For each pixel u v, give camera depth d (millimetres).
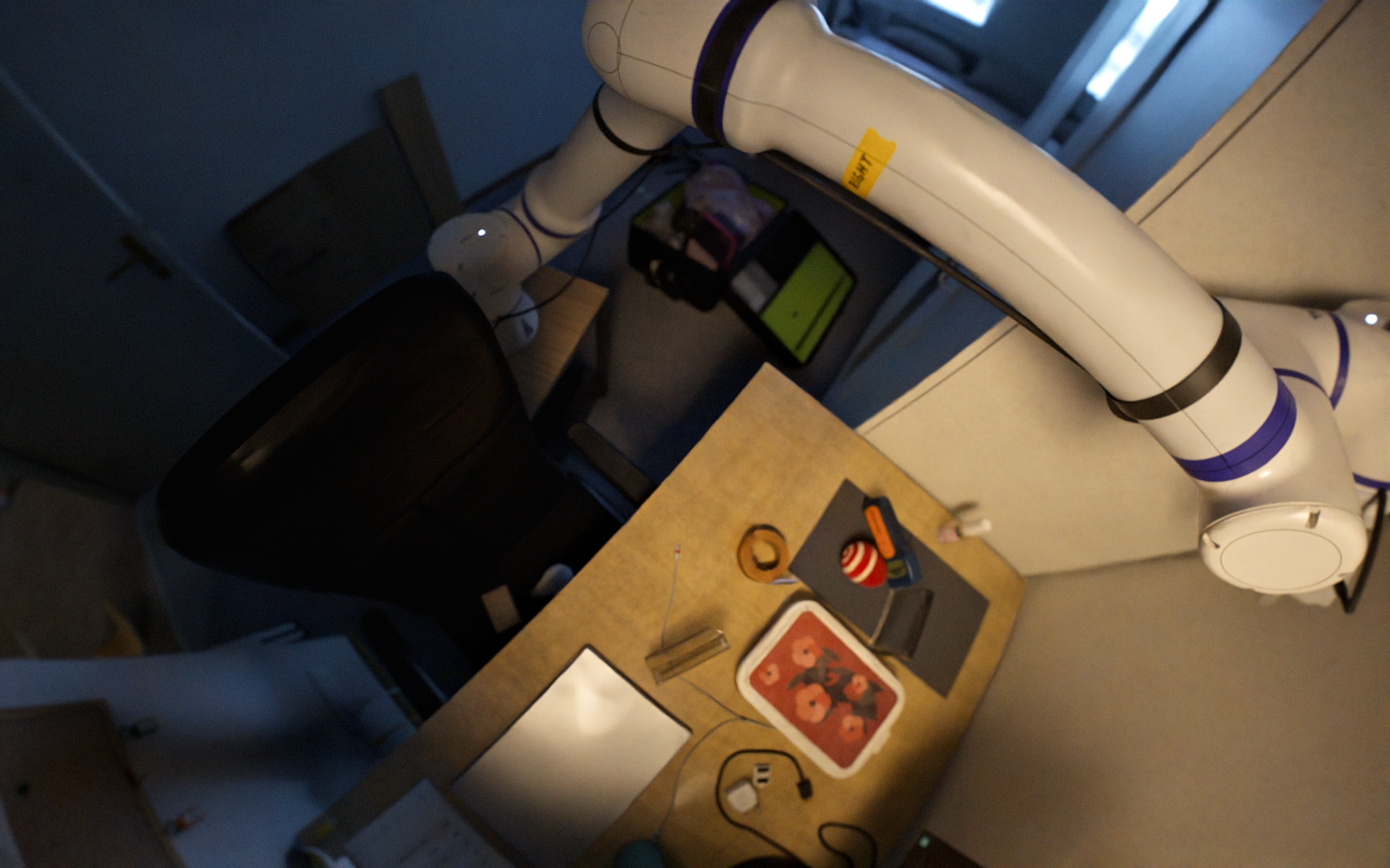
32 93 459
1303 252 116
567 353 940
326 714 745
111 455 1073
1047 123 637
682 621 590
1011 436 491
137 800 253
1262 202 132
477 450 535
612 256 1918
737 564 632
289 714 650
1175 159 183
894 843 399
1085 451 400
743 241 1598
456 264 692
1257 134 115
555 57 1799
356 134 1364
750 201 1766
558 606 598
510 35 1541
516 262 770
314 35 994
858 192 228
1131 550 391
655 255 1694
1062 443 425
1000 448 519
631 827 439
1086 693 341
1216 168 154
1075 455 416
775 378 793
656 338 1708
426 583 595
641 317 1756
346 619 1164
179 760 361
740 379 1629
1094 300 148
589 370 1481
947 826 367
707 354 1679
